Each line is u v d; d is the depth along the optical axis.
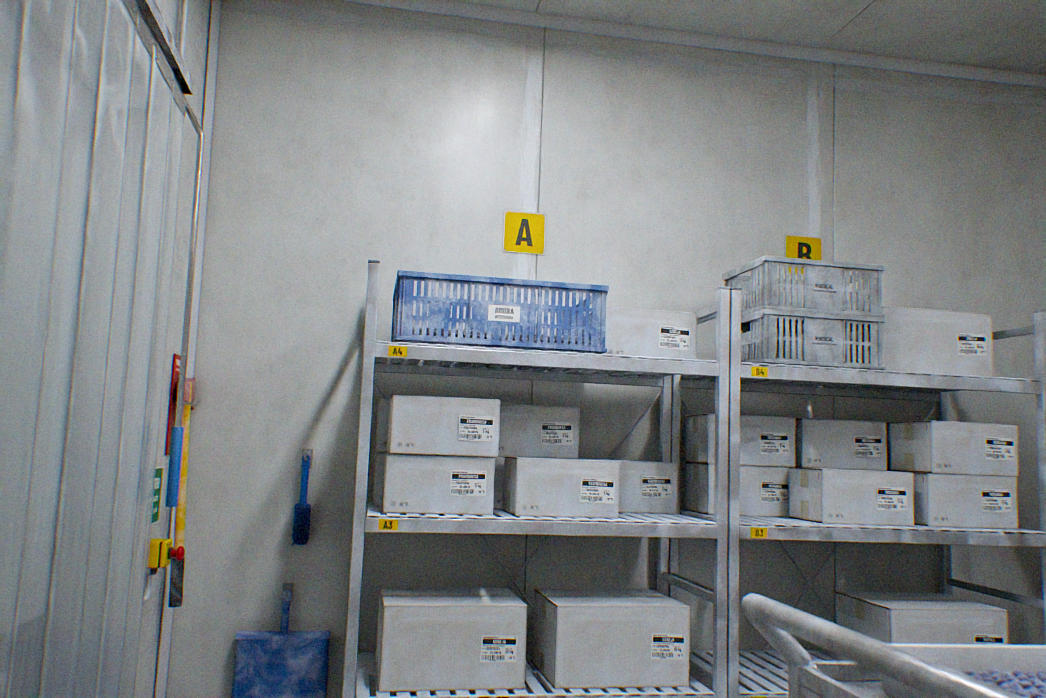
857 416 3.140
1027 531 2.613
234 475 2.718
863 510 2.581
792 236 3.160
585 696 2.315
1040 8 2.913
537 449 2.642
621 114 3.087
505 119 3.004
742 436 2.771
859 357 2.629
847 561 3.075
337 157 2.880
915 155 3.293
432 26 2.988
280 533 2.726
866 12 2.961
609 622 2.399
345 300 2.837
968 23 3.019
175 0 2.367
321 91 2.893
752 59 3.206
